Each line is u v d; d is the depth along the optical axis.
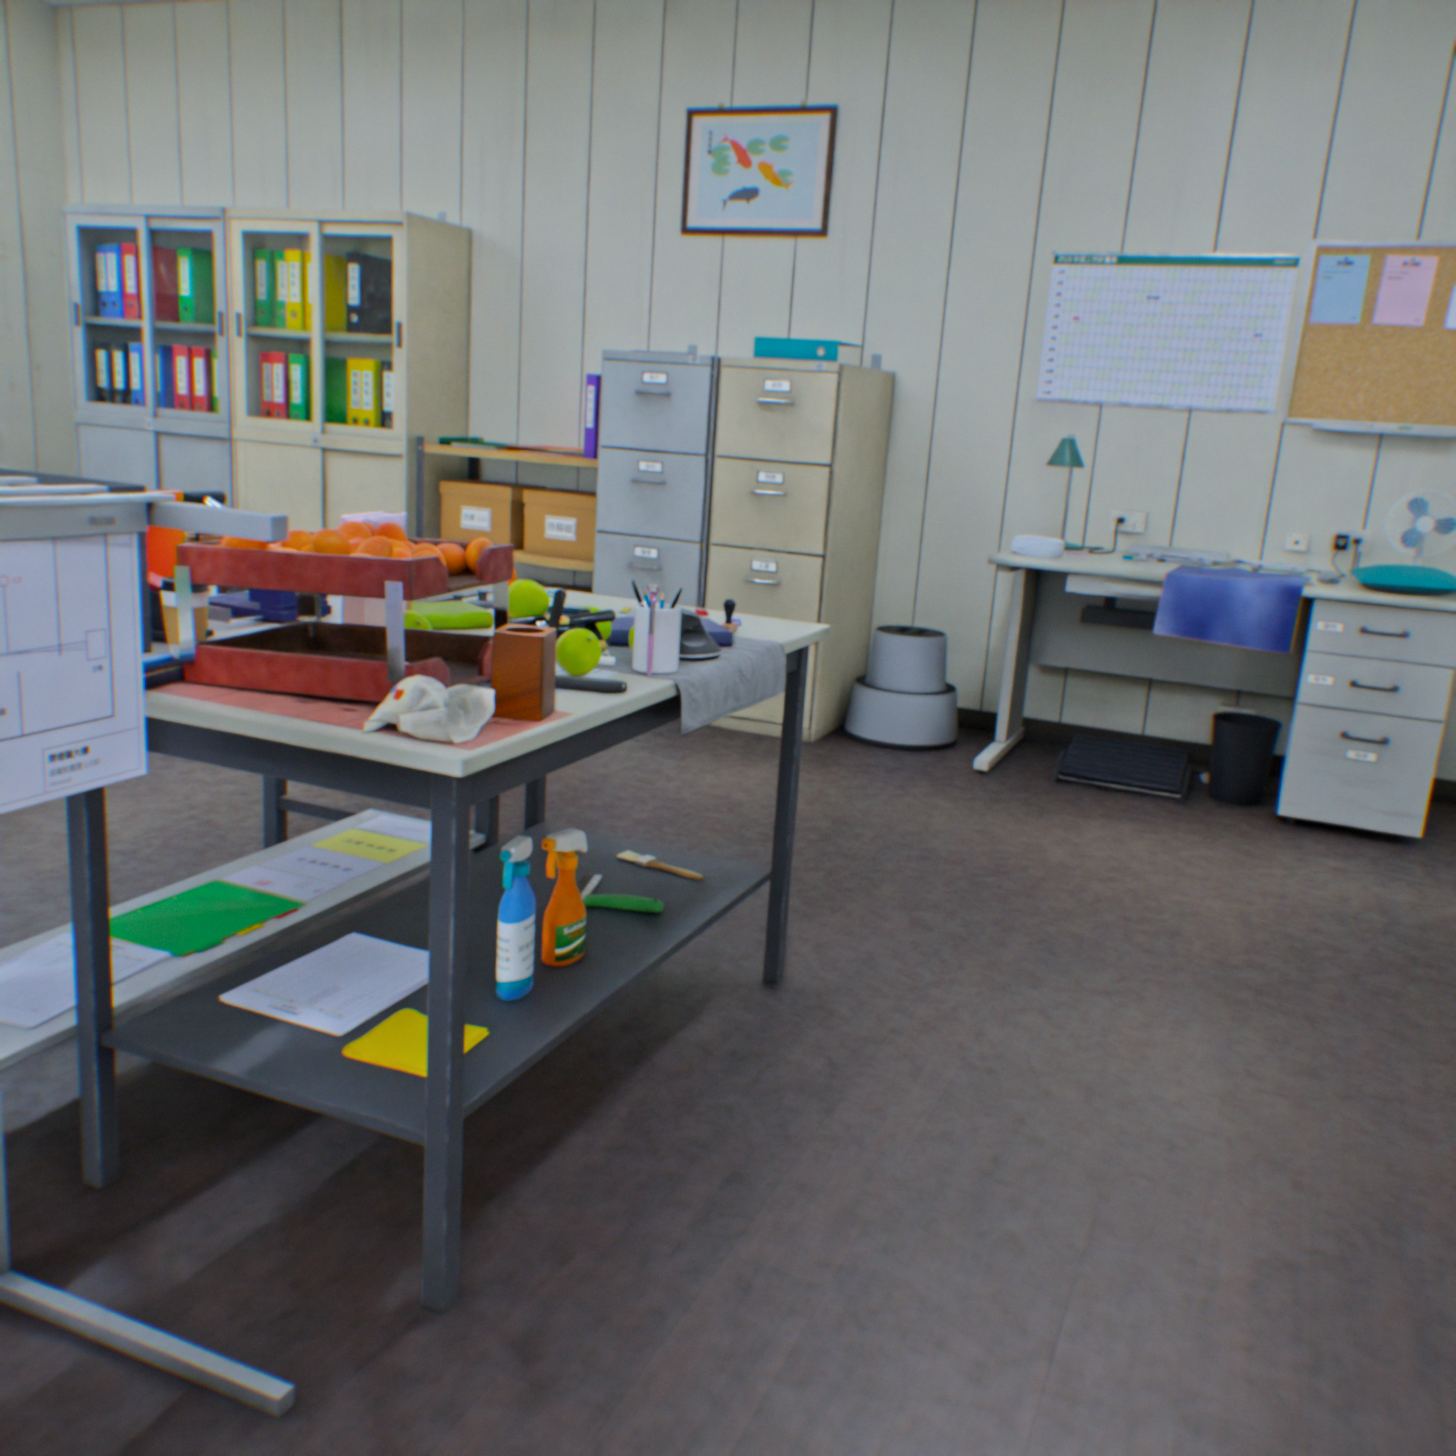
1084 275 4.738
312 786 3.904
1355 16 4.288
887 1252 1.915
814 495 4.636
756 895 3.273
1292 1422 1.649
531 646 1.672
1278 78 4.400
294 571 1.686
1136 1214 2.053
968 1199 2.059
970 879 3.495
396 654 1.660
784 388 4.604
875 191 4.971
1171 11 4.484
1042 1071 2.482
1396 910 3.492
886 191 4.955
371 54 5.690
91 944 1.856
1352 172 4.367
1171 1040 2.648
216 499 2.401
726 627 2.441
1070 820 4.086
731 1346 1.704
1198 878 3.632
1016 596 4.682
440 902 1.601
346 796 3.832
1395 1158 2.273
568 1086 2.310
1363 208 4.374
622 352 4.820
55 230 6.440
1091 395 4.804
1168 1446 1.594
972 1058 2.513
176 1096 2.200
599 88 5.319
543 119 5.438
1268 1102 2.430
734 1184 2.054
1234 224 4.527
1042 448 4.907
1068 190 4.709
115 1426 1.519
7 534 1.221
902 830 3.870
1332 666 4.041
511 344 5.690
